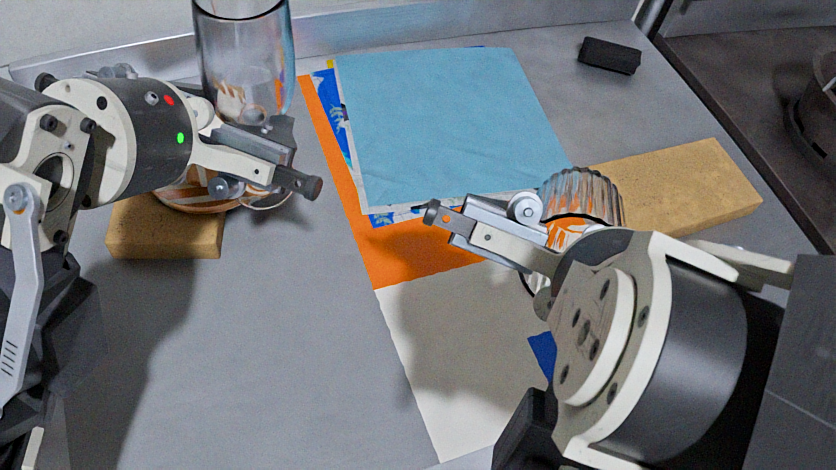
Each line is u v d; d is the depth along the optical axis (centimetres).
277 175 28.2
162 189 57.6
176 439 47.9
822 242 76.7
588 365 14.5
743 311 14.0
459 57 80.4
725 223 70.8
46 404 23.7
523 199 25.6
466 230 26.3
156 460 46.7
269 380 52.2
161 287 55.7
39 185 16.2
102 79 23.0
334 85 74.2
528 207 25.6
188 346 52.8
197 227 56.3
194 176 56.3
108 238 54.2
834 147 81.1
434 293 59.5
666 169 70.0
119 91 22.7
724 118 89.0
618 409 13.4
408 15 77.2
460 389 54.2
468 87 77.1
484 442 51.7
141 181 24.2
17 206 15.8
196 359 52.2
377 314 57.4
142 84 24.8
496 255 26.6
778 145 86.0
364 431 50.8
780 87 95.3
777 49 102.6
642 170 69.3
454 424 52.2
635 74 85.2
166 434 48.0
